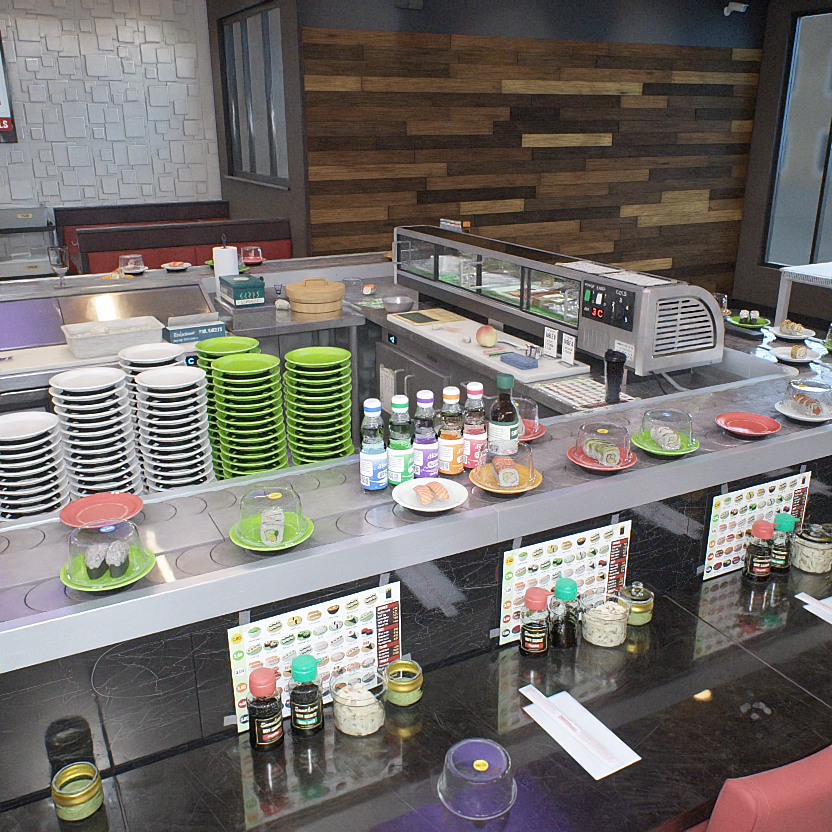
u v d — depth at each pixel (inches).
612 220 287.57
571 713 61.36
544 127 264.33
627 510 71.76
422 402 66.73
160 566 56.46
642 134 282.62
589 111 270.21
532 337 130.77
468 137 252.93
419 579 63.38
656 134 285.35
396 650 63.89
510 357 112.61
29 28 269.60
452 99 247.05
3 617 50.70
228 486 68.80
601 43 264.61
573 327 113.95
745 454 75.63
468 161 255.38
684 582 78.28
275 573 56.42
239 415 71.62
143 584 54.27
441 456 69.17
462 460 69.63
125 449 71.34
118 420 68.52
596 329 109.11
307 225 237.46
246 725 59.50
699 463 73.09
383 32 231.55
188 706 57.28
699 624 72.19
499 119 256.18
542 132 264.53
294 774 55.74
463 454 69.77
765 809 48.46
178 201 306.91
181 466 71.45
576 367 111.38
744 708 61.88
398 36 233.85
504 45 249.36
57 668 52.06
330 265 173.30
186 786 54.76
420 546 61.49
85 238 224.86
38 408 123.53
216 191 312.79
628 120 278.78
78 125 284.33
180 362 75.26
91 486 68.20
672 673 65.81
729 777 55.40
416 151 246.50
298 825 51.71
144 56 287.80
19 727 52.06
